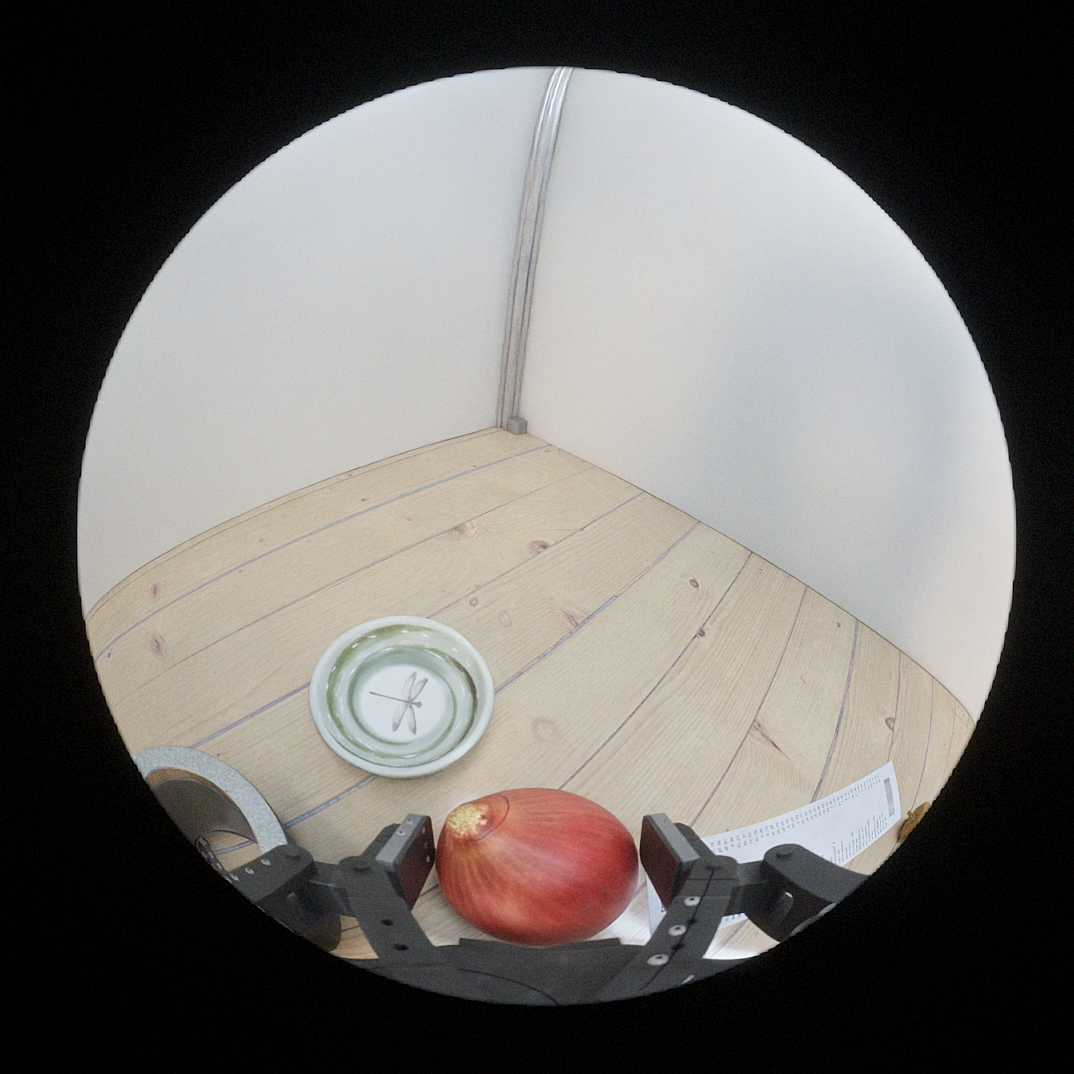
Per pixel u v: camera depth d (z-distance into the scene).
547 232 0.348
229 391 0.229
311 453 0.329
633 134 0.214
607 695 0.210
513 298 0.402
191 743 0.120
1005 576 0.112
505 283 0.389
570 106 0.218
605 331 0.365
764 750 0.180
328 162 0.152
